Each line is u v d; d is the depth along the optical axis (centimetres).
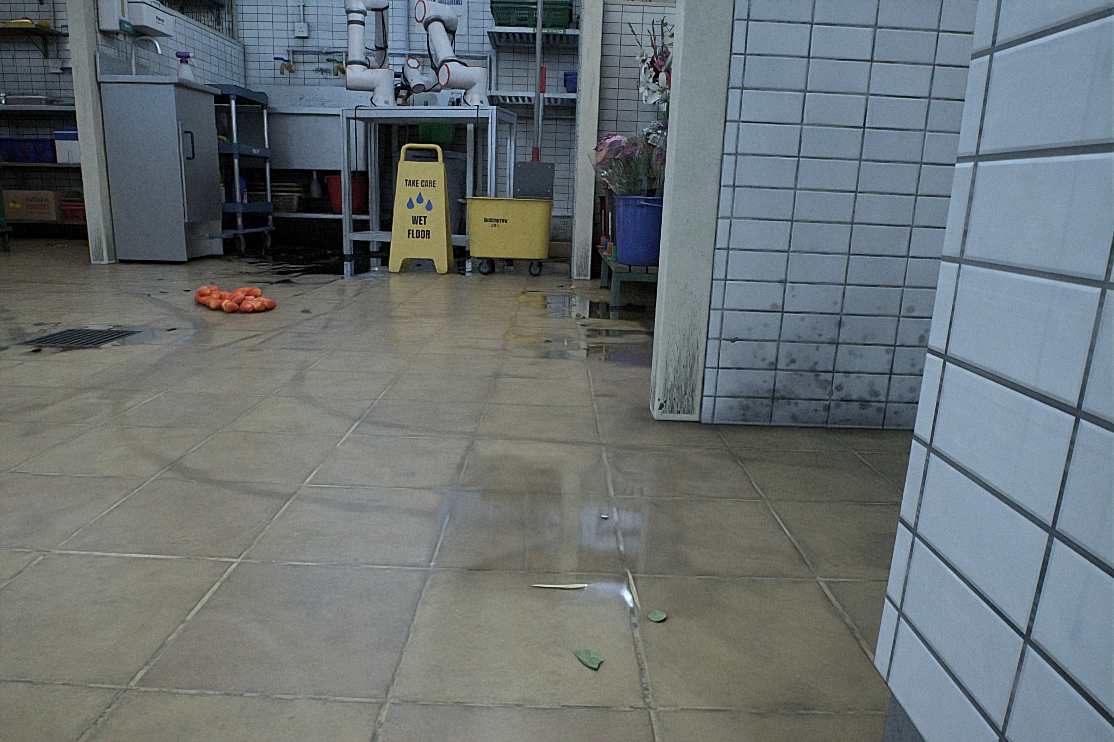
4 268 306.7
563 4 425.4
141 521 80.0
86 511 81.7
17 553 71.6
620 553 77.3
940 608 36.1
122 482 90.2
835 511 89.8
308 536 78.3
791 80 110.1
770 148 112.6
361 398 131.3
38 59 468.6
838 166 113.2
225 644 59.0
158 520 80.4
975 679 32.8
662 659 59.5
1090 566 26.0
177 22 383.1
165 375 141.9
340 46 467.6
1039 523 29.0
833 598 69.6
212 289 234.9
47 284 262.1
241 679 54.9
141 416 116.3
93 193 325.4
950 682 34.9
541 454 106.2
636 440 113.9
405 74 405.0
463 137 481.7
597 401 135.0
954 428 35.6
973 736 32.7
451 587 69.3
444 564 73.6
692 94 111.6
